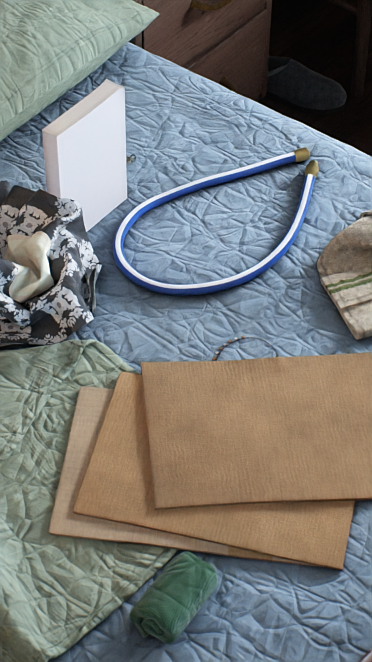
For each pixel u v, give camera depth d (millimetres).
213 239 1821
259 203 1876
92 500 1494
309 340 1691
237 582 1431
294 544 1460
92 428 1573
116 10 2053
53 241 1730
